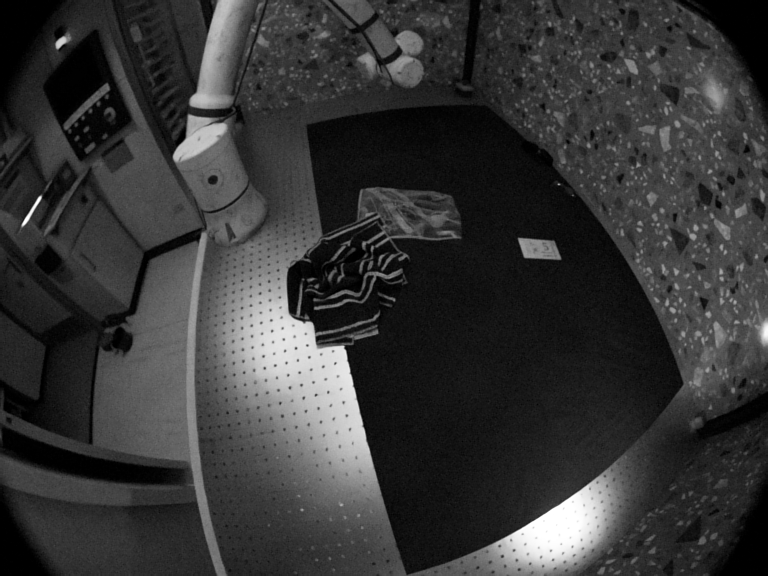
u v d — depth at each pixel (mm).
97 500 283
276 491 397
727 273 264
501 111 1067
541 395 467
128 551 308
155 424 1063
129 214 1265
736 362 229
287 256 652
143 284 1533
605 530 295
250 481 403
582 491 357
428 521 369
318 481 411
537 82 765
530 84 807
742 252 201
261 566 315
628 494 323
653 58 258
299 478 412
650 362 466
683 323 444
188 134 557
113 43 414
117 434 992
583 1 340
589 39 430
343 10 413
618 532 281
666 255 484
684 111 255
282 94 1065
